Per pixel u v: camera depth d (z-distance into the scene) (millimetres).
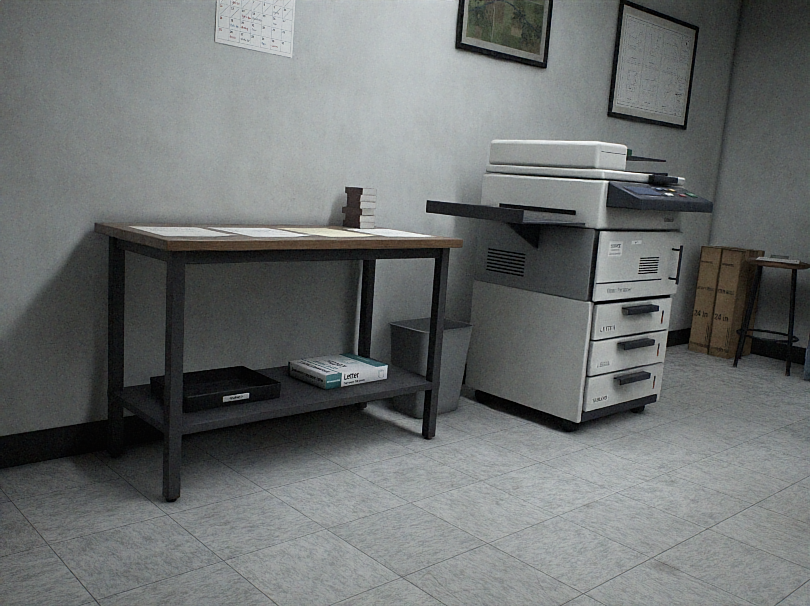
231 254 2169
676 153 4572
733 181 4884
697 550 2101
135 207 2453
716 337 4695
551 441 2915
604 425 3160
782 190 4667
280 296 2877
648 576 1939
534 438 2936
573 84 3819
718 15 4625
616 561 2006
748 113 4790
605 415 3090
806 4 4505
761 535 2224
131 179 2430
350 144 2973
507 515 2237
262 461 2515
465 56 3299
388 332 3271
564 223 2792
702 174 4819
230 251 2165
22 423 2334
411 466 2563
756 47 4730
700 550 2102
